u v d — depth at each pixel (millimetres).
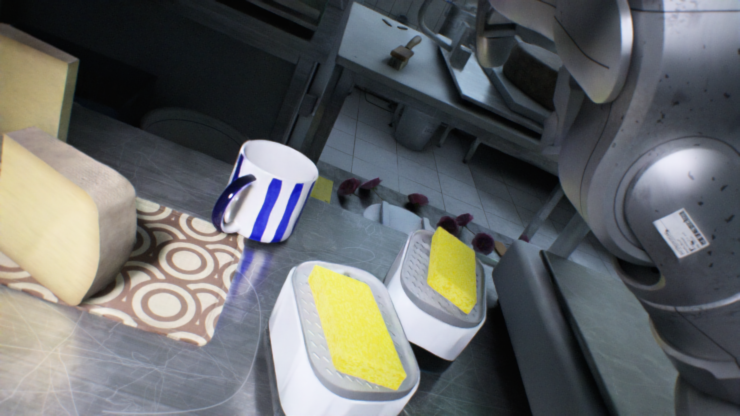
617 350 515
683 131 157
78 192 365
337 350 374
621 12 152
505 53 335
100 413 358
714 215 159
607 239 176
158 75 2046
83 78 1915
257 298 514
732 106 150
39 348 377
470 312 507
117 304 433
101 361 390
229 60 2008
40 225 393
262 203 548
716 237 162
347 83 1439
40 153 374
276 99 2082
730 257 164
